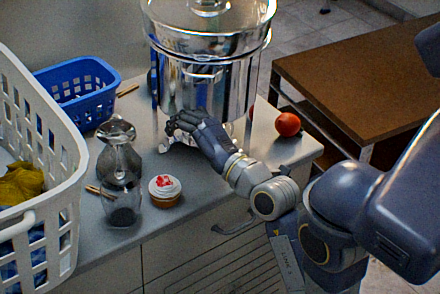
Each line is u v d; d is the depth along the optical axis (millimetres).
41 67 1533
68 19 1507
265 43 1228
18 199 1238
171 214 1263
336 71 2593
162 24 1136
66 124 1051
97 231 1219
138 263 1283
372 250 791
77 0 1488
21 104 1218
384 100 2451
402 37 2832
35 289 1074
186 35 1133
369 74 2587
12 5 1414
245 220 1444
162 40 1166
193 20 1174
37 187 1236
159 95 1291
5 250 1157
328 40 3645
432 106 2435
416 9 3732
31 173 1239
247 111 1305
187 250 1367
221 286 1552
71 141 1048
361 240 800
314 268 944
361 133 2286
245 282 1624
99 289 1253
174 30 1126
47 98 1103
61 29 1512
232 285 1584
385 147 2669
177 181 1276
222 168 1089
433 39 804
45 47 1512
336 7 3961
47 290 1098
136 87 1583
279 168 1156
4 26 1430
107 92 1390
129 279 1296
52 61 1540
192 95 1234
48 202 926
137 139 1437
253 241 1519
